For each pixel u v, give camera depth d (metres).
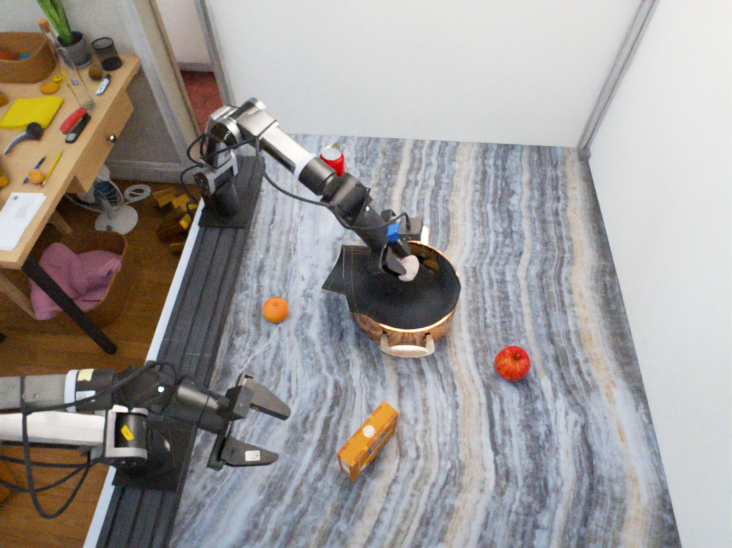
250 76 1.383
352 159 1.476
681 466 0.921
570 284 1.224
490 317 1.175
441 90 1.372
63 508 0.697
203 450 1.010
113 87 1.895
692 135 0.951
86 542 0.919
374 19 1.219
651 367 1.051
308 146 1.510
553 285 1.223
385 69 1.332
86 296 2.148
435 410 1.052
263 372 1.104
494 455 0.999
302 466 0.991
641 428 1.024
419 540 0.915
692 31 0.967
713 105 0.891
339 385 1.085
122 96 1.926
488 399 1.064
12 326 2.158
